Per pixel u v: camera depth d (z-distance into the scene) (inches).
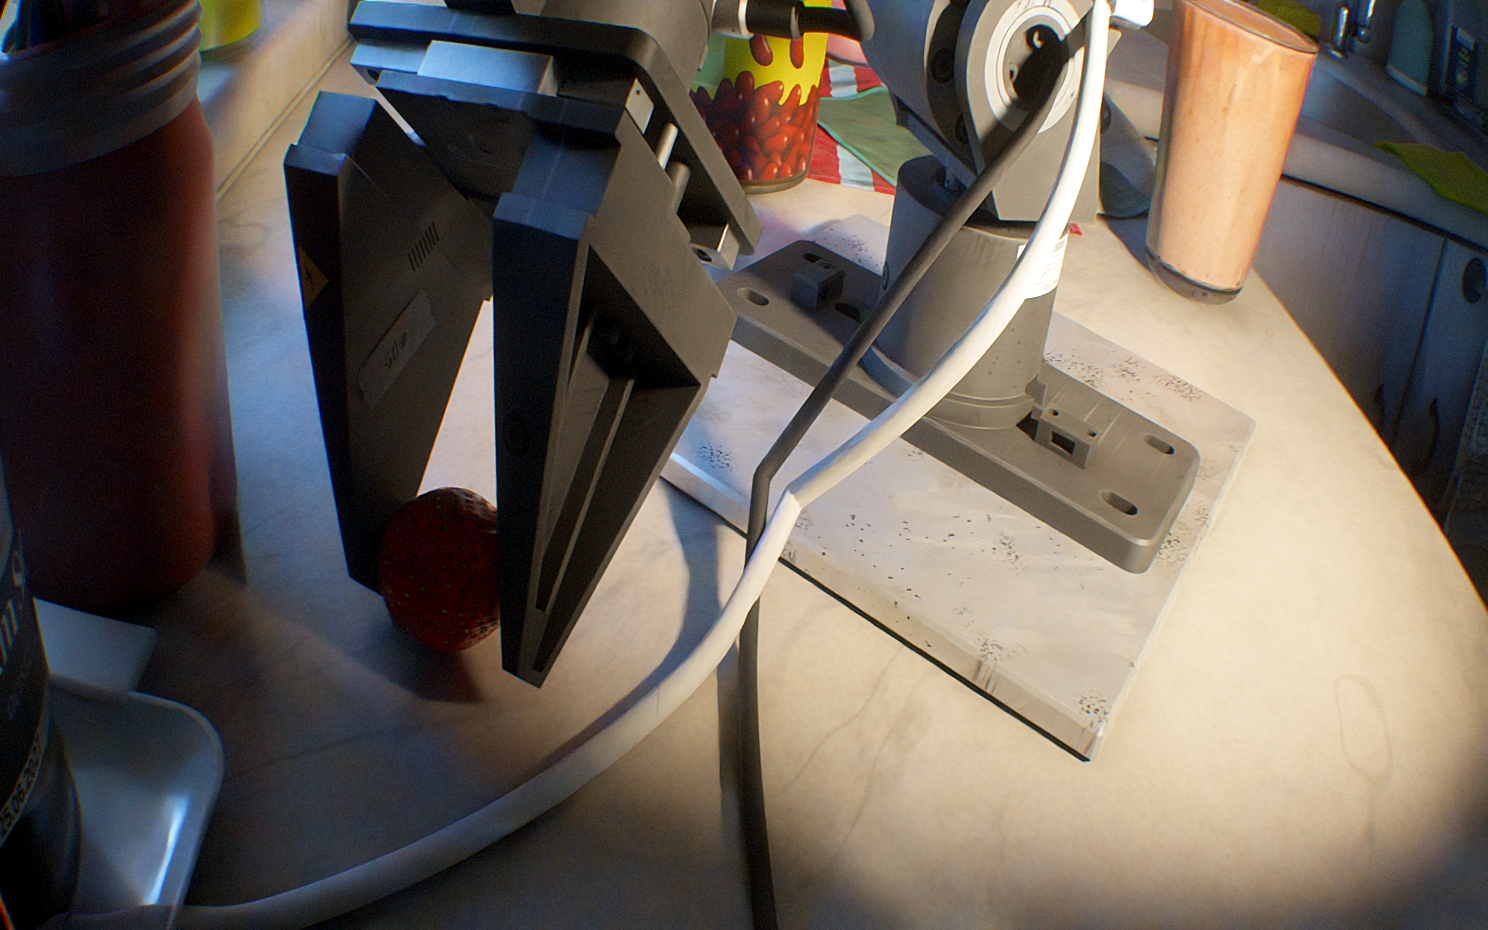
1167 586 13.77
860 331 13.17
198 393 10.97
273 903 8.55
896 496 14.37
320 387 11.03
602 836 10.21
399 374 11.42
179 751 9.42
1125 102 35.70
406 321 11.33
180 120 10.01
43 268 8.90
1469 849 11.12
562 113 9.11
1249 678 13.28
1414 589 15.40
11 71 8.11
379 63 10.61
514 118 9.49
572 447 10.65
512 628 10.30
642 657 12.10
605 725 11.27
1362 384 42.29
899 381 15.29
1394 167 37.54
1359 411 19.93
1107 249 23.54
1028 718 12.12
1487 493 42.57
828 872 10.29
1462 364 42.11
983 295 14.49
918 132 15.38
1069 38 12.78
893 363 15.49
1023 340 14.94
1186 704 12.76
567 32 9.37
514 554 10.03
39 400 9.44
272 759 10.09
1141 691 12.84
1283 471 17.47
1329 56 54.25
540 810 10.09
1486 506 42.99
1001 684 12.21
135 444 10.25
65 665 9.38
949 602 12.90
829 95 28.33
